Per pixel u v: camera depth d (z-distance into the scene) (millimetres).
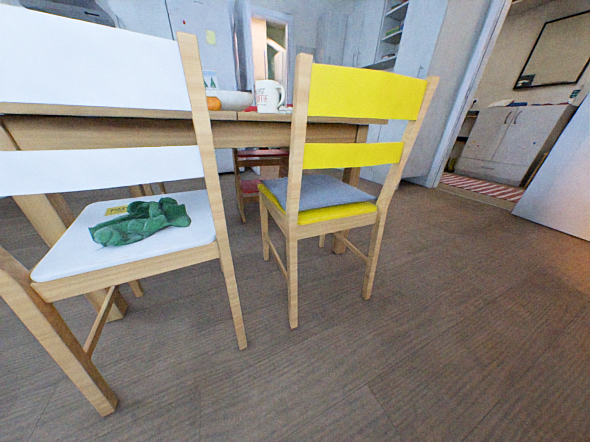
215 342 674
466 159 2975
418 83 464
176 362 616
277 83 624
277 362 623
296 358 635
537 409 536
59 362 407
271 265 1041
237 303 576
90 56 239
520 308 834
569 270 1068
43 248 1121
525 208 1640
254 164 1587
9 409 508
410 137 544
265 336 697
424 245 1252
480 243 1291
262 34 3824
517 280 987
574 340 714
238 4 2173
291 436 478
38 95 230
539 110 2258
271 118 606
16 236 1223
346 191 715
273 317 766
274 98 634
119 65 255
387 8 2246
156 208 530
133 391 548
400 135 2061
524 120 2375
